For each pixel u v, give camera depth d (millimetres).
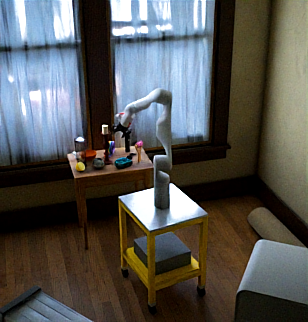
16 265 3584
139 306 3198
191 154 4138
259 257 2193
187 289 3340
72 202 4028
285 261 2166
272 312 2003
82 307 3195
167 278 3099
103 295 3294
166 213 3017
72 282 3413
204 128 4118
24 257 3667
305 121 3555
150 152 4056
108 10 3504
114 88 3787
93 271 3516
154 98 3068
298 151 3698
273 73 3901
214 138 4133
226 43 3804
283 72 3756
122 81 3757
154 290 3057
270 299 1980
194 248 3749
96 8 3438
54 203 4004
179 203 3120
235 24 3780
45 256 3676
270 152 4118
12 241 3849
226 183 4355
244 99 4073
